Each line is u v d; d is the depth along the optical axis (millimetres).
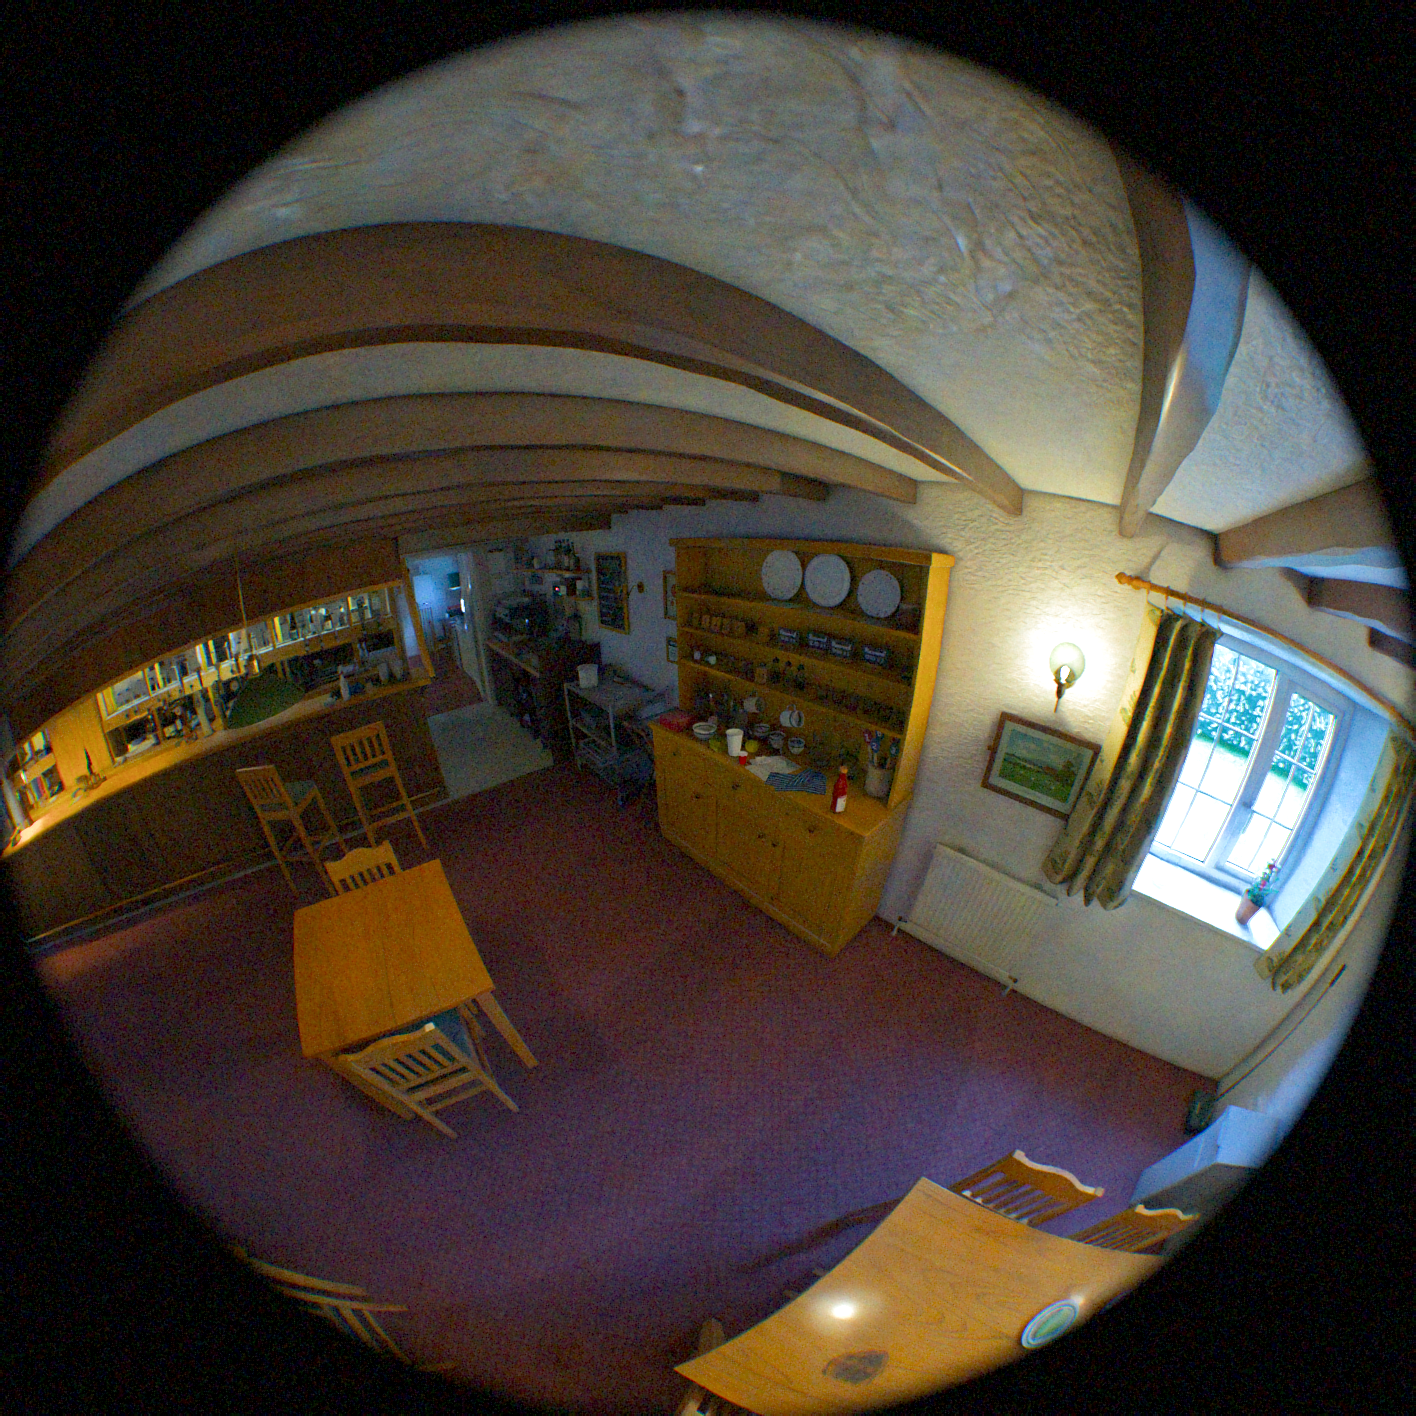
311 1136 730
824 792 1978
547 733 4065
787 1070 1499
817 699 2071
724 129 81
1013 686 1479
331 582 2147
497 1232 678
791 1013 1783
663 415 772
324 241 77
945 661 1691
